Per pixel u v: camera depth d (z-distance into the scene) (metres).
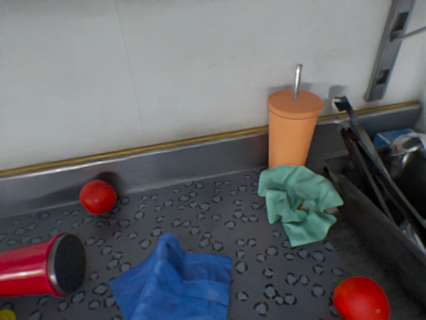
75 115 0.517
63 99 0.497
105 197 0.527
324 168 0.619
